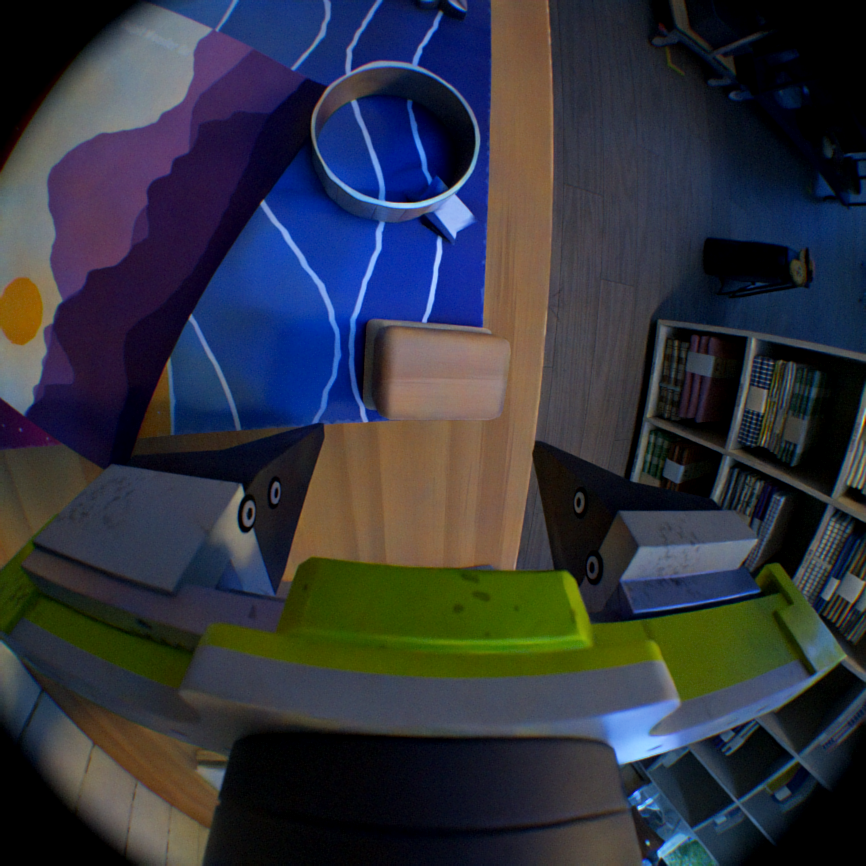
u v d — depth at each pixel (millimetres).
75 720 163
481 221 154
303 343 149
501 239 161
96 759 164
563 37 781
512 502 215
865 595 509
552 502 108
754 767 760
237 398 147
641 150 1016
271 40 94
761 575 68
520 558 1440
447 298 162
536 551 1457
